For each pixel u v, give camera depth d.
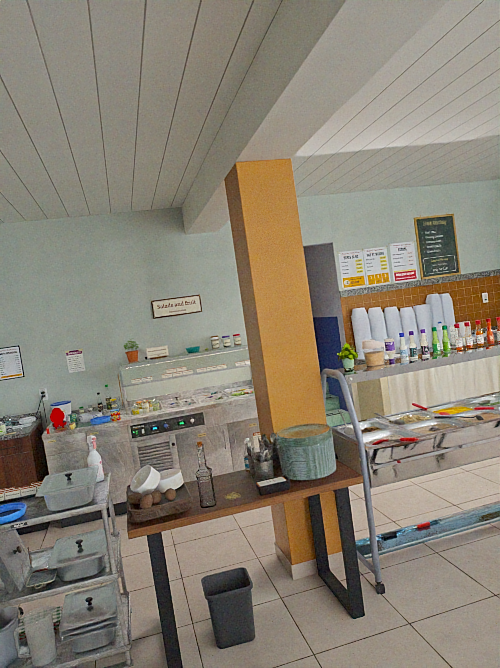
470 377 5.534
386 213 5.861
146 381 4.575
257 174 2.966
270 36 2.098
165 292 5.250
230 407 4.694
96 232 5.067
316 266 6.272
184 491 2.555
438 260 6.034
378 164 4.648
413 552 3.190
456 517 3.328
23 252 4.904
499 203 6.240
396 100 3.117
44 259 4.952
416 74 2.770
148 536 2.342
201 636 2.651
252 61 2.368
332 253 5.759
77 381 5.054
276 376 3.022
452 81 2.940
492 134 4.172
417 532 3.228
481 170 5.545
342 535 2.585
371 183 5.428
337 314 5.880
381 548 3.092
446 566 2.979
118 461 4.454
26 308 4.922
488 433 2.954
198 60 2.286
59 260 4.987
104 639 2.356
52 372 4.994
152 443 4.525
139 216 5.168
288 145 2.768
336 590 2.838
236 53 2.271
